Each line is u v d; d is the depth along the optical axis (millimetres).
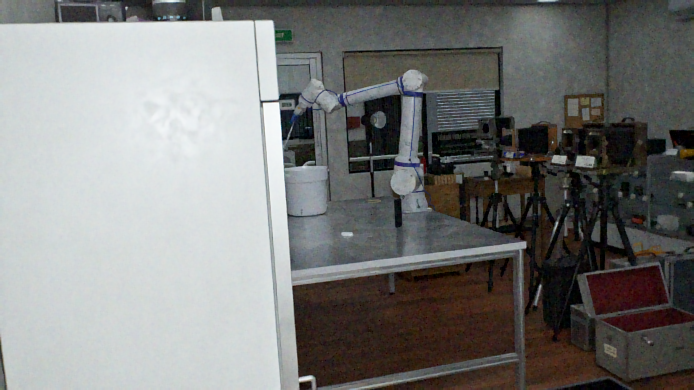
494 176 4837
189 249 1106
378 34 6567
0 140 1000
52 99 1015
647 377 3061
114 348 1089
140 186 1070
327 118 6514
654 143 5380
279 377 1183
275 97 1118
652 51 6716
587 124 3885
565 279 3723
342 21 6440
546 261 3840
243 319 1149
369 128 6476
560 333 3728
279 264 1158
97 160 1045
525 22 7041
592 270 3699
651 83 6771
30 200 1023
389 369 3347
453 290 4732
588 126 3914
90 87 1029
